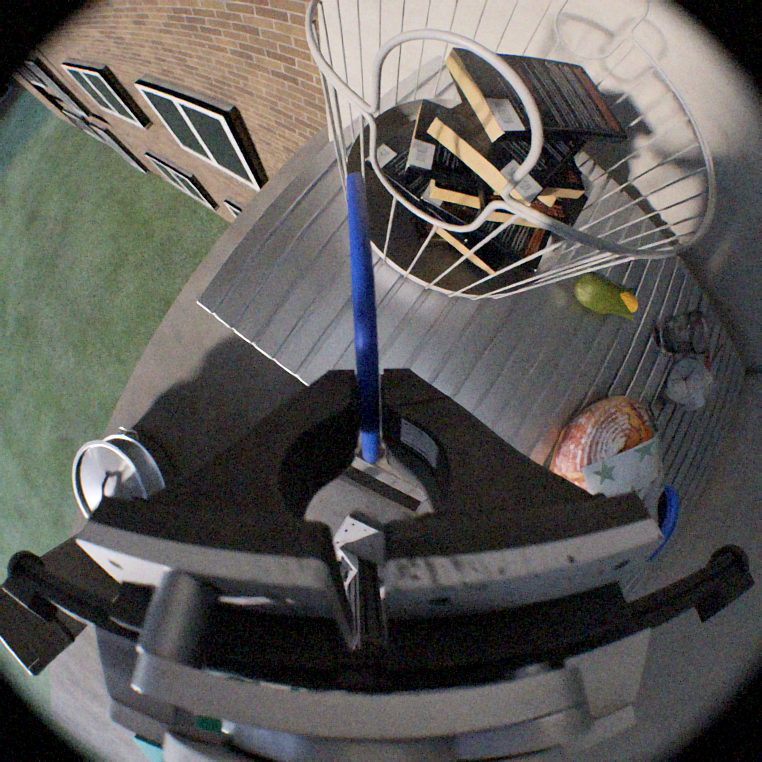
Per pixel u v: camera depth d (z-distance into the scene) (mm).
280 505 55
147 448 1141
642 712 331
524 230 391
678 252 161
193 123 2063
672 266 508
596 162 575
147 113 2539
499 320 479
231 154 2378
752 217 329
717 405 532
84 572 907
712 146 300
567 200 351
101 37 1051
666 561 605
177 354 1228
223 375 1247
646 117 372
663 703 306
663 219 556
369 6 462
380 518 833
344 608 51
